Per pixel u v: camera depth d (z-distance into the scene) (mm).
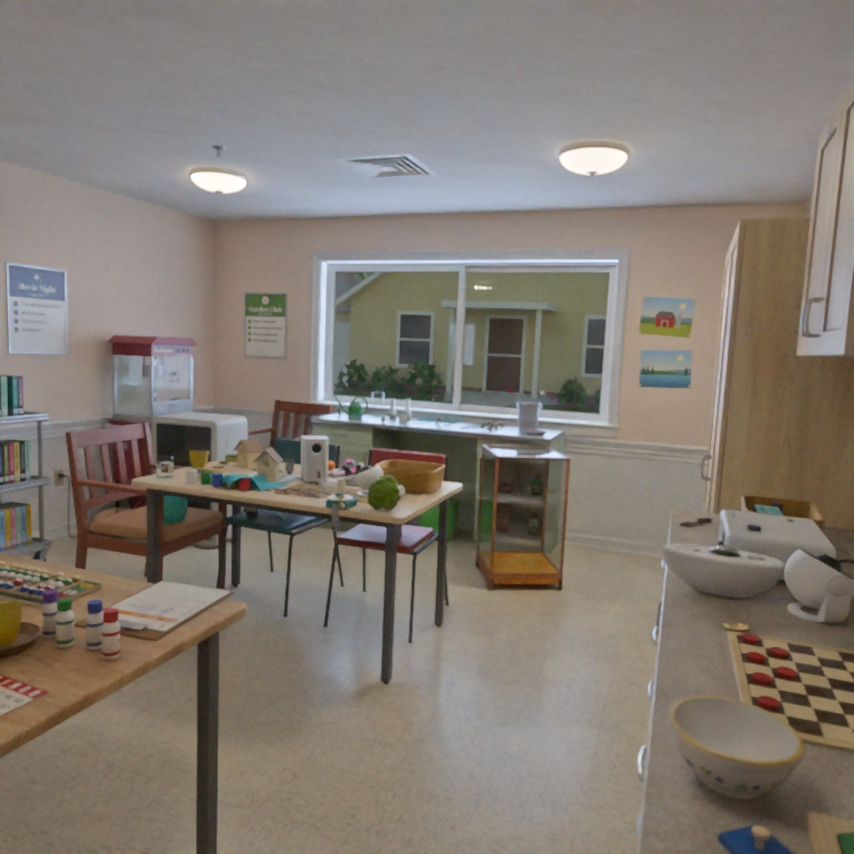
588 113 2884
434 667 3014
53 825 1953
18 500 4379
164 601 1721
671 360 4682
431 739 2459
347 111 2986
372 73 2558
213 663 1710
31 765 2218
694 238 4562
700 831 745
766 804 795
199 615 1657
